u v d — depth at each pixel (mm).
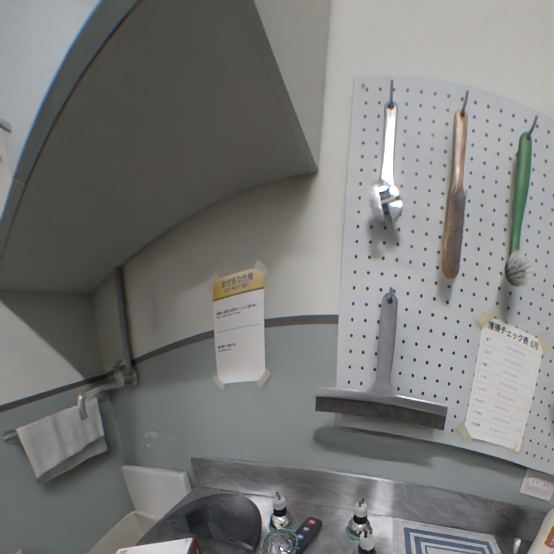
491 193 163
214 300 330
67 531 352
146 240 223
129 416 491
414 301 289
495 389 327
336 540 430
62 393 279
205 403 452
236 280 310
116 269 244
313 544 415
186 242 257
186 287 312
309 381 408
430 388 356
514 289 236
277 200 230
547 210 144
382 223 211
